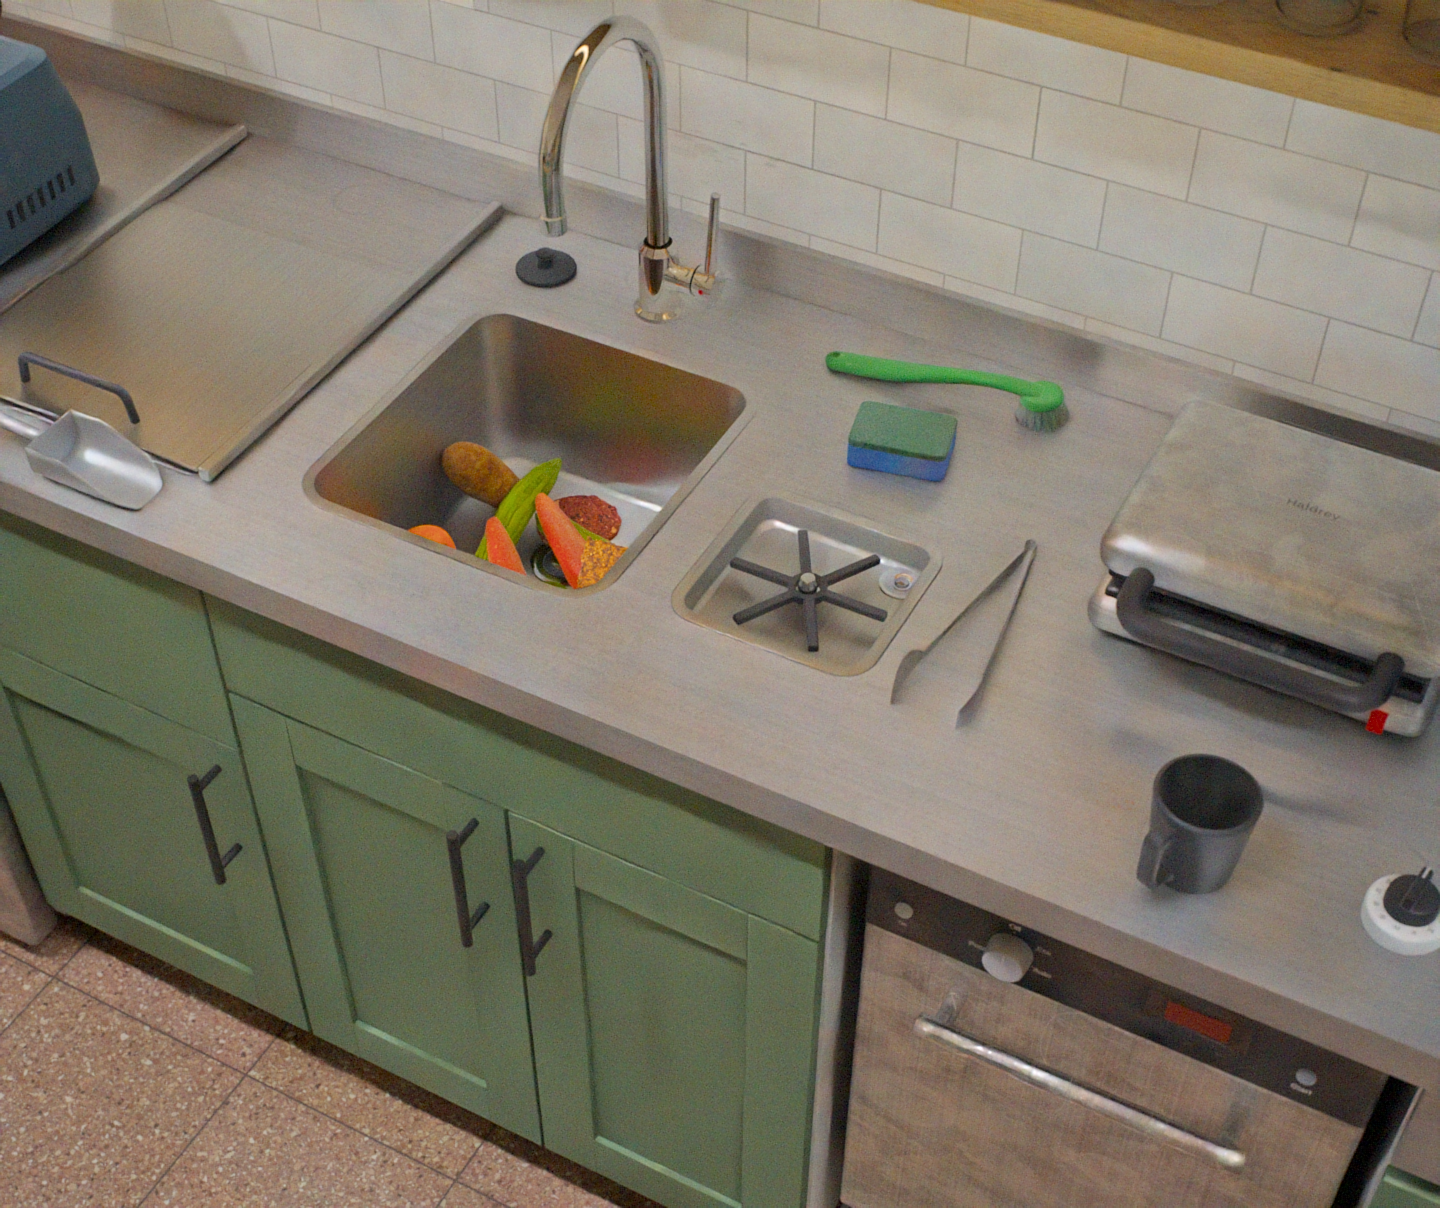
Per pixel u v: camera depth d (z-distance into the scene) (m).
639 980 1.990
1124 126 1.797
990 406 1.976
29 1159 2.437
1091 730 1.679
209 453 1.915
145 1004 2.593
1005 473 1.906
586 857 1.876
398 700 1.858
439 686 1.774
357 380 2.012
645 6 1.966
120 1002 2.595
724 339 2.055
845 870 1.766
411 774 1.932
